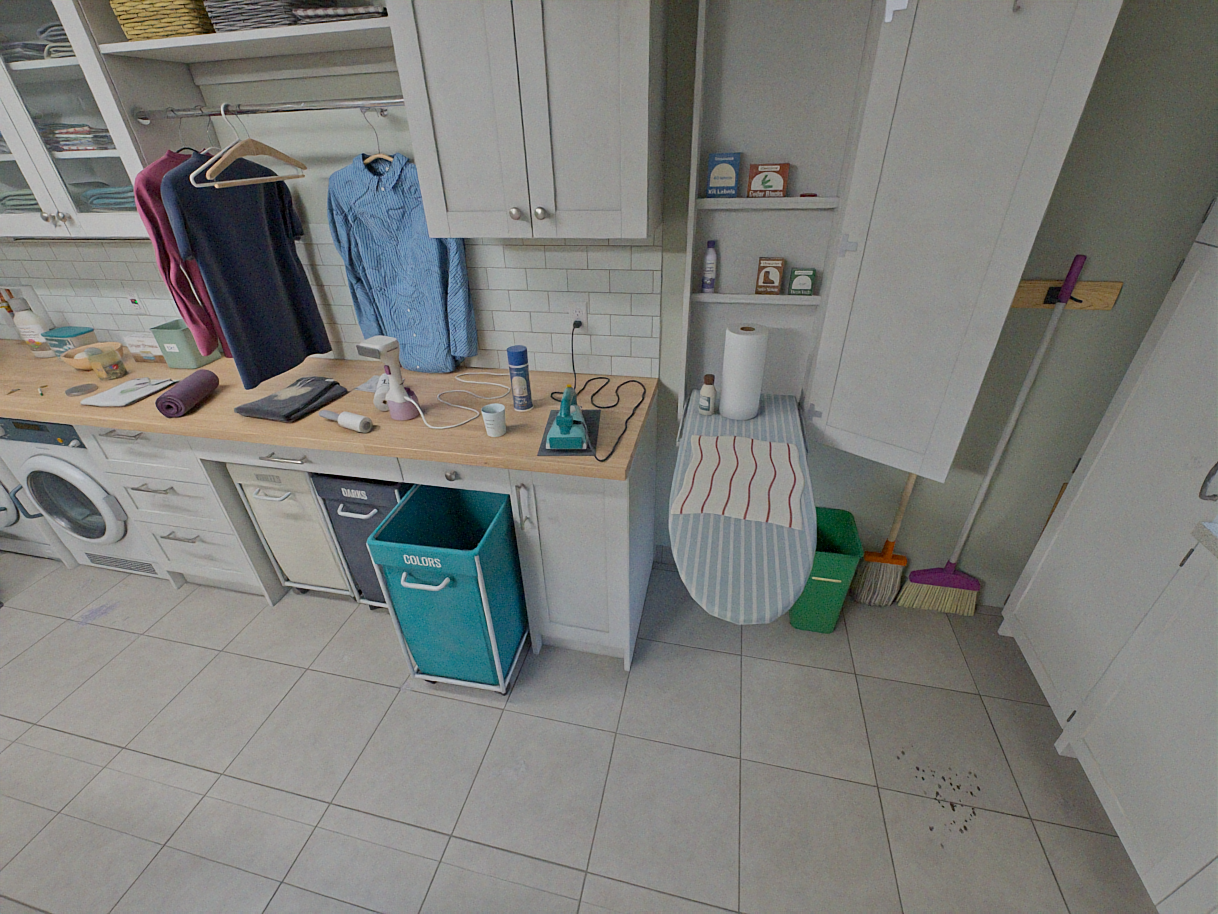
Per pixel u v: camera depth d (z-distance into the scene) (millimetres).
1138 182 1405
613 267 1827
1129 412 1499
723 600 1053
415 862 1481
